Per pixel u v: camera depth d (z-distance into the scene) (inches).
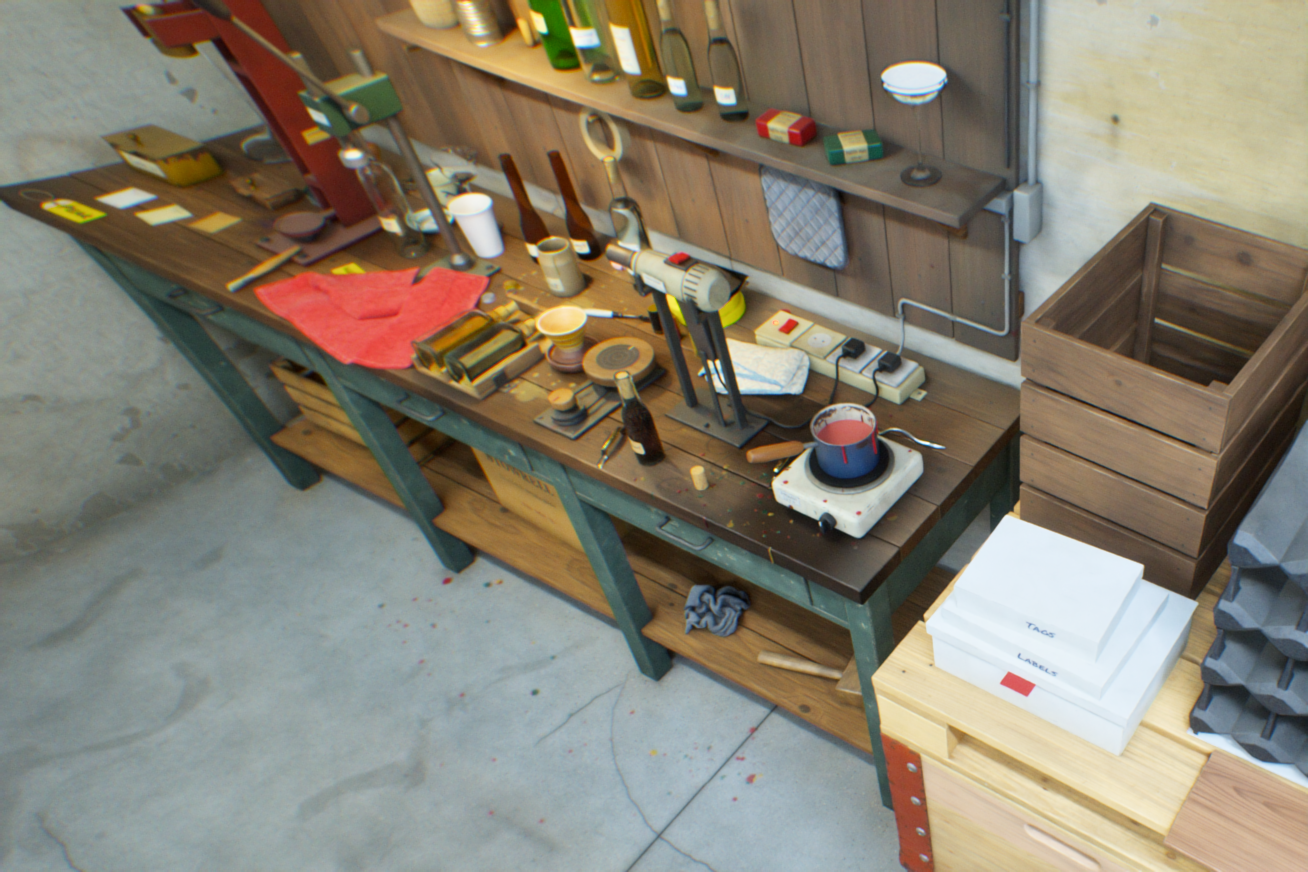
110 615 112.72
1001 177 69.66
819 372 84.78
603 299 91.83
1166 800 52.85
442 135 100.65
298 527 120.99
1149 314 64.64
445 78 94.63
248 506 123.24
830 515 71.13
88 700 105.81
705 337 73.83
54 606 113.58
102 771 100.62
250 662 108.43
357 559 117.67
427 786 98.58
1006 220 71.41
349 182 97.01
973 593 52.88
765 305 91.19
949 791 62.79
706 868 92.67
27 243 109.65
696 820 95.77
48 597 114.38
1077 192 69.29
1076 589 52.96
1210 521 56.26
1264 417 56.69
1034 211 70.43
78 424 116.77
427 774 99.43
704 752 100.53
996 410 81.65
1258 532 43.84
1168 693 57.19
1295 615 46.49
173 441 123.43
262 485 125.55
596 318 89.98
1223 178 63.24
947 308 80.39
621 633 110.31
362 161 83.40
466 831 95.46
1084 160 67.44
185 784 99.38
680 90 74.59
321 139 94.06
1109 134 65.31
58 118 108.61
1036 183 69.89
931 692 57.38
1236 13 56.79
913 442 79.40
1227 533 61.32
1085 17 61.26
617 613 98.95
